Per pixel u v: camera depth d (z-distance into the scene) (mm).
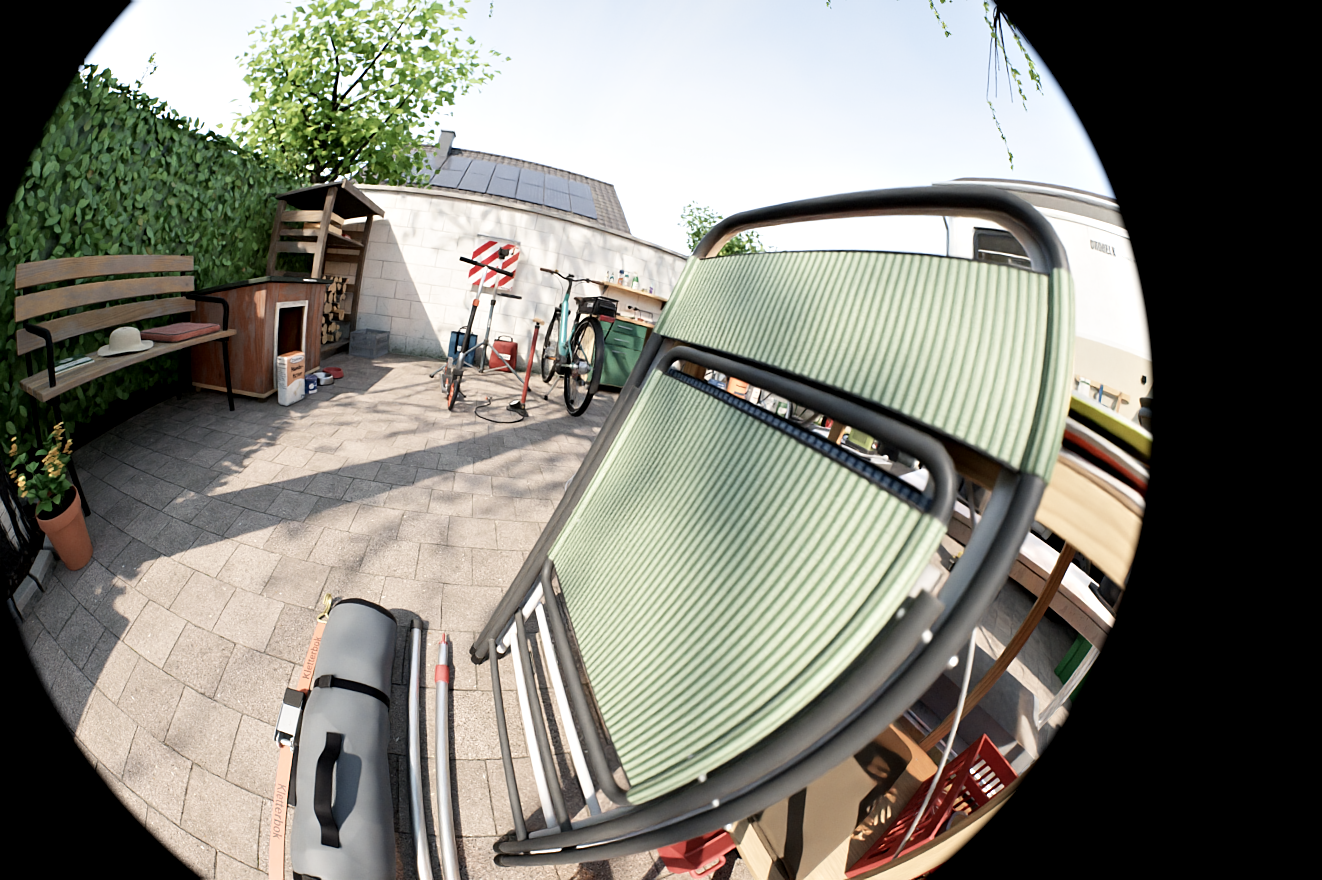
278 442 1195
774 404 4660
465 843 208
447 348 3621
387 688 422
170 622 295
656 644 255
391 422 1741
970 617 58
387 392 2194
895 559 122
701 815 110
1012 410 70
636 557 334
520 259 3498
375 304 3273
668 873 159
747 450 268
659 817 129
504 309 3635
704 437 324
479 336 3664
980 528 83
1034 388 55
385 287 3245
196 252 1151
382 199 2918
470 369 3437
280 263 2236
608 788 187
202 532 582
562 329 3059
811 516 189
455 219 3196
